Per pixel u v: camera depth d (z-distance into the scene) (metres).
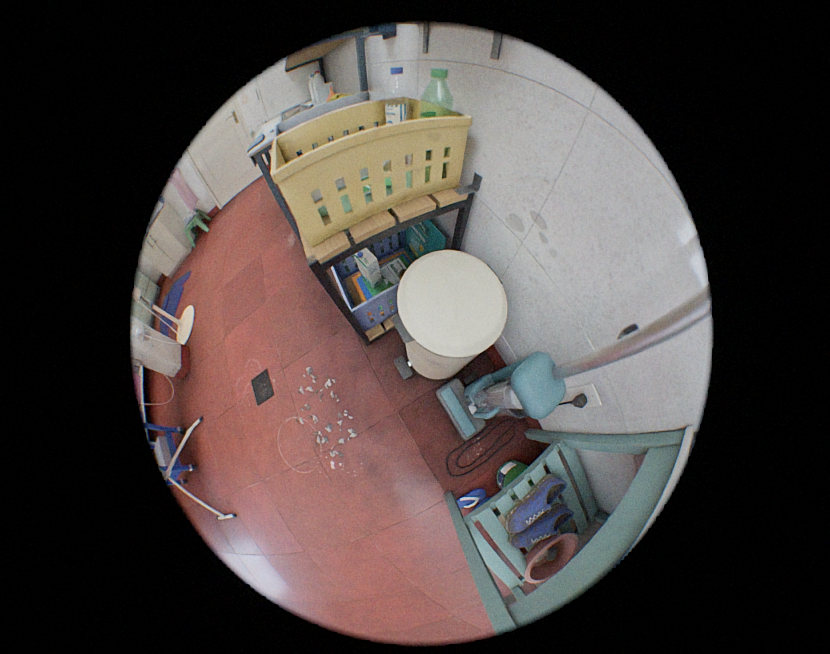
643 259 0.174
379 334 0.918
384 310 0.850
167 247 0.818
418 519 0.701
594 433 0.429
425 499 0.736
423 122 0.260
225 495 0.594
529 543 0.372
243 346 0.915
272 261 1.100
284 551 0.541
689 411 0.102
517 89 0.172
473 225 0.577
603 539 0.123
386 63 0.303
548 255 0.386
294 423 0.814
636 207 0.143
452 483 0.762
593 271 0.292
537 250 0.409
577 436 0.489
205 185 0.981
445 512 0.714
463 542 0.375
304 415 0.830
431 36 0.137
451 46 0.151
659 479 0.106
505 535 0.443
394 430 0.834
